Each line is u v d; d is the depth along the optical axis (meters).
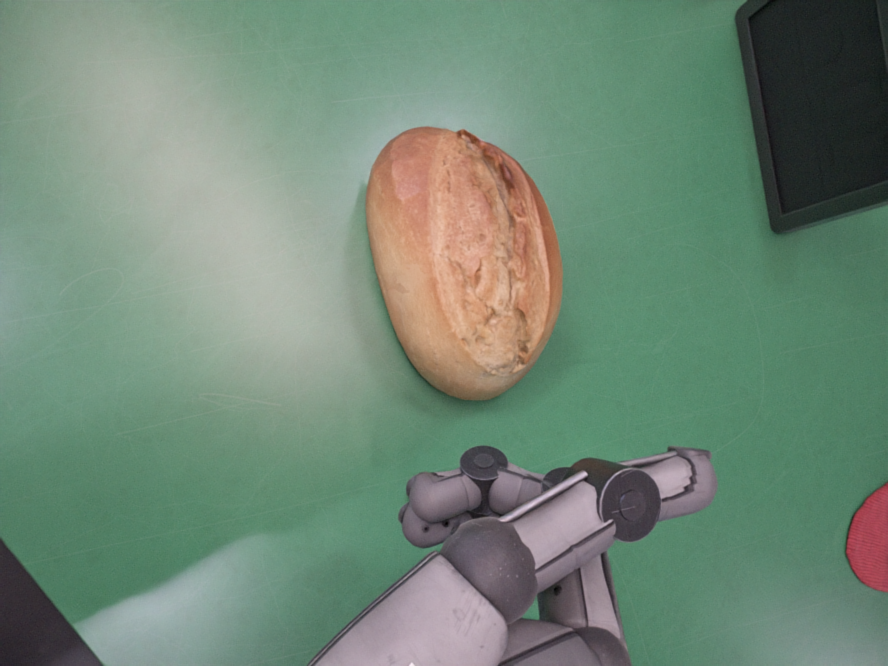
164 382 0.315
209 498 0.318
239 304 0.324
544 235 0.283
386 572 0.336
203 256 0.321
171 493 0.314
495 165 0.290
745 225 0.390
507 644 0.120
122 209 0.313
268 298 0.327
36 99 0.307
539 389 0.358
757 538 0.385
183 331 0.318
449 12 0.353
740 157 0.391
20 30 0.306
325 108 0.337
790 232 0.397
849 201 0.335
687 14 0.386
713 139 0.387
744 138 0.392
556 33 0.367
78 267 0.308
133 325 0.313
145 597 0.310
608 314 0.368
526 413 0.355
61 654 0.722
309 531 0.328
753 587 0.383
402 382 0.341
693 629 0.373
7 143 0.303
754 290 0.390
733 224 0.388
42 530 0.301
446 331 0.275
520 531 0.127
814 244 0.401
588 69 0.371
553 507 0.133
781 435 0.391
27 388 0.302
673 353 0.377
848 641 0.396
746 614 0.381
